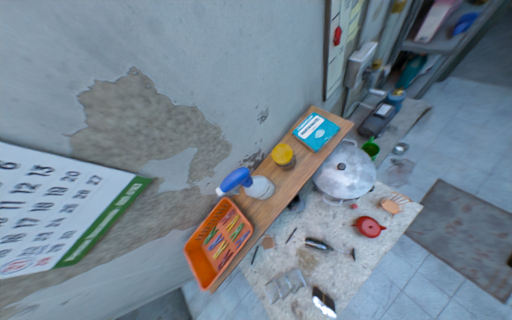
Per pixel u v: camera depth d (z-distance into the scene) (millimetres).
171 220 446
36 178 201
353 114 1189
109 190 272
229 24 263
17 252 231
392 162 1468
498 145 1234
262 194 479
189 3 214
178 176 372
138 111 243
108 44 185
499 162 1195
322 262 726
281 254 806
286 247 809
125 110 231
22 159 184
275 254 817
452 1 713
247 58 322
